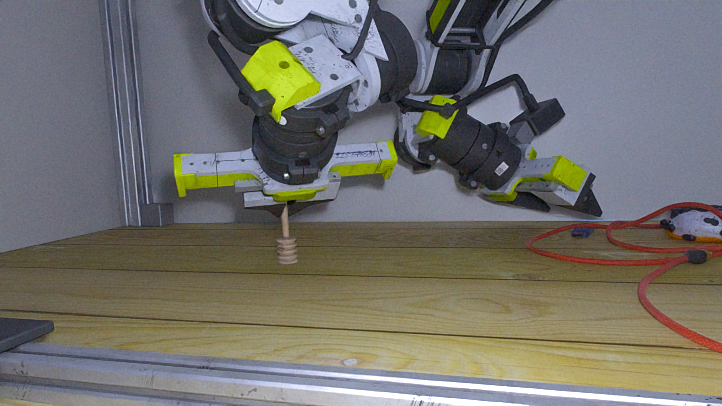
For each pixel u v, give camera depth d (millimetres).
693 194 628
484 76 512
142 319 335
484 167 506
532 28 656
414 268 443
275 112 304
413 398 174
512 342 267
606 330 278
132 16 804
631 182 645
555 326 288
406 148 573
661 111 627
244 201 416
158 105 823
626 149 642
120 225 824
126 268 499
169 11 797
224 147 799
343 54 340
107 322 332
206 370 203
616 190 651
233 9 297
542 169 470
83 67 755
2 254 613
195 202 825
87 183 759
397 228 674
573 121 655
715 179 619
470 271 423
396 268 446
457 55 495
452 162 518
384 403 177
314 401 184
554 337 271
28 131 664
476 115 688
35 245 671
